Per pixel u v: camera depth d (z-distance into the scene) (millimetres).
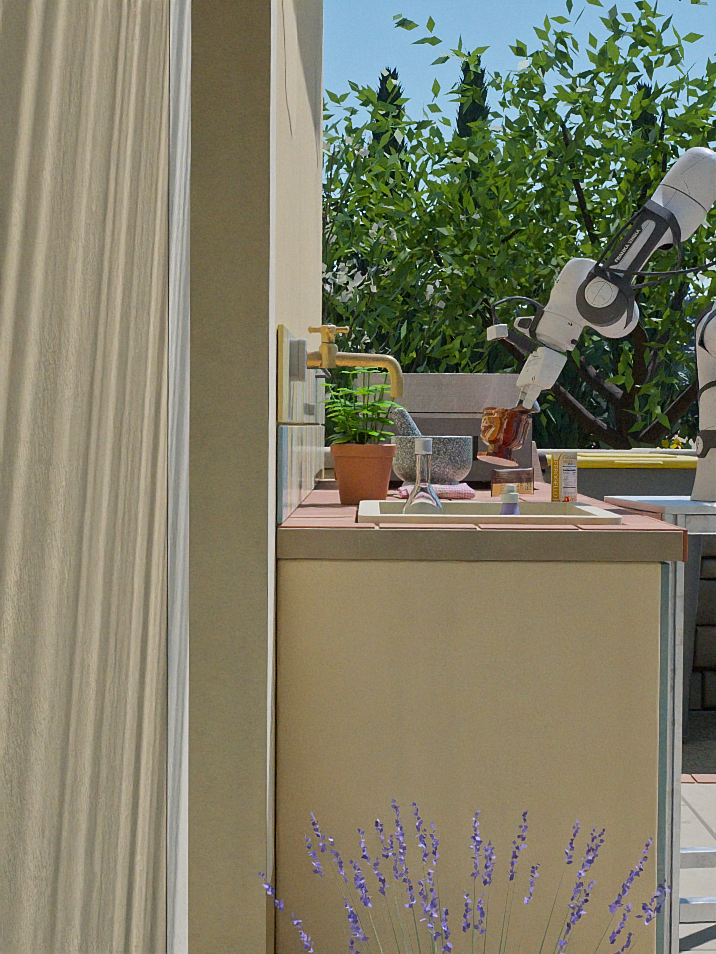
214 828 2258
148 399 1034
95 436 836
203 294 2236
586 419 9562
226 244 2233
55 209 725
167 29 1114
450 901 2449
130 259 952
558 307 3149
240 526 2245
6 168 628
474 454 3866
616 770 2440
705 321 3131
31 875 683
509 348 9398
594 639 2434
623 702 2437
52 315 721
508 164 8103
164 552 1119
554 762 2440
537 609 2434
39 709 698
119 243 910
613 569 2431
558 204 8315
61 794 749
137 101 975
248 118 2228
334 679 2440
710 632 5821
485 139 8526
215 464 2243
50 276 715
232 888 2260
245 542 2245
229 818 2257
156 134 1062
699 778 4673
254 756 2254
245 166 2230
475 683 2438
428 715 2440
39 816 699
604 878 2445
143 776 1022
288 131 2721
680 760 2982
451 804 2444
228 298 2236
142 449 1008
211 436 2241
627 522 2578
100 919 860
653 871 2444
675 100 7615
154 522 1067
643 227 3062
